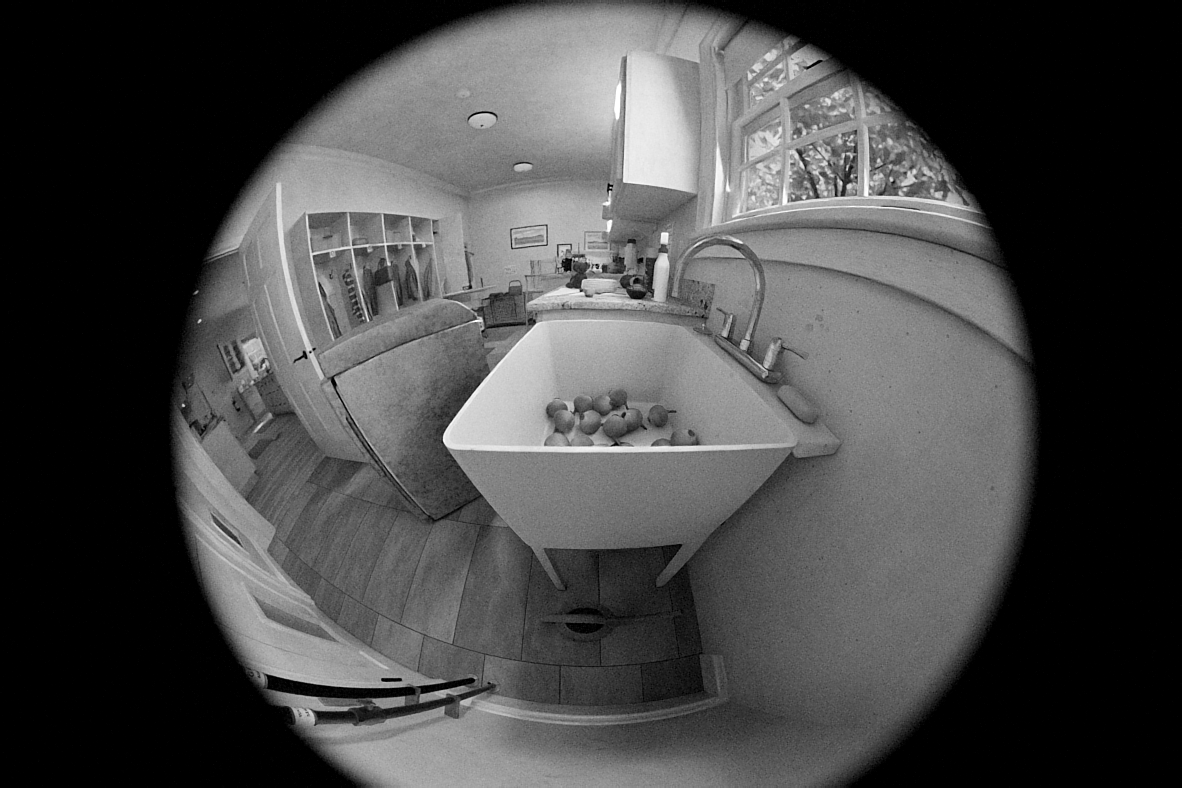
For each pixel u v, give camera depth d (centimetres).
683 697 41.5
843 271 18.3
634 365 78.3
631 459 23.9
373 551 72.4
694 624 65.8
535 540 41.7
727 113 22.9
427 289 220.4
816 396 30.7
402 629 49.4
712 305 67.5
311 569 46.7
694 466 25.3
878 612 10.5
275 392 127.5
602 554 91.7
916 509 10.3
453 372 71.5
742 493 31.3
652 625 67.0
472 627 59.9
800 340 33.1
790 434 26.5
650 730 24.8
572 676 50.7
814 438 25.3
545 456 23.2
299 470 94.5
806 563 28.5
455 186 202.9
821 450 25.1
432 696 25.4
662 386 83.4
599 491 28.2
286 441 117.7
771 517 41.7
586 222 325.5
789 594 30.2
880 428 17.6
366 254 118.9
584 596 76.6
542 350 71.1
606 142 148.9
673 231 91.3
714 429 49.3
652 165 48.3
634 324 69.6
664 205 79.3
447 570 76.8
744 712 22.3
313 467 101.5
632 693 45.7
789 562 33.1
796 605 27.3
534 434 61.2
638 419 69.4
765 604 36.2
